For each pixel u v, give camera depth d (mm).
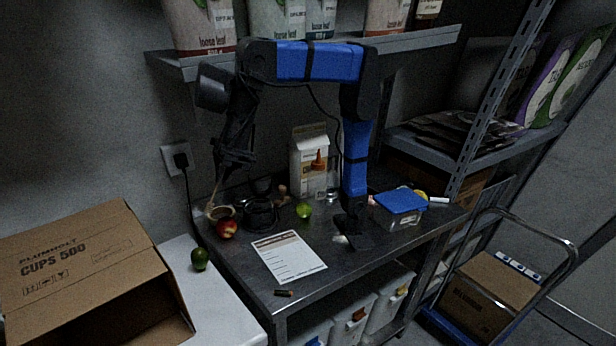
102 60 579
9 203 642
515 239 1748
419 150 1049
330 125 1025
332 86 916
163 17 589
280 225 917
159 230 932
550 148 1303
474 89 1124
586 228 1432
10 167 605
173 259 826
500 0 1087
